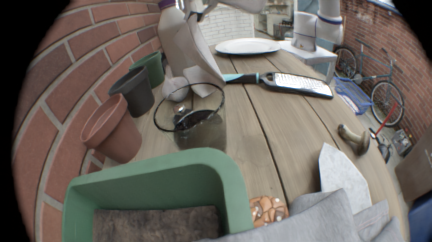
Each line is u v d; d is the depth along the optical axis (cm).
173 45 20.2
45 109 5.6
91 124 15.2
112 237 9.7
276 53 35.6
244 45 41.1
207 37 186.0
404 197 55.7
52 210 5.5
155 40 46.4
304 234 8.2
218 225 10.6
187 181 9.9
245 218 6.4
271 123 19.4
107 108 17.2
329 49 139.4
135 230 10.4
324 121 18.5
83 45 10.1
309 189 13.7
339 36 43.4
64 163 10.2
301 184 14.1
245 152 17.3
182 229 10.4
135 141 18.8
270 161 16.2
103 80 19.9
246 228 6.1
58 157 9.0
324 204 9.1
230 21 165.3
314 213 9.1
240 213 6.6
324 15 37.2
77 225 8.2
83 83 13.8
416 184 38.6
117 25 18.8
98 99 19.3
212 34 182.6
